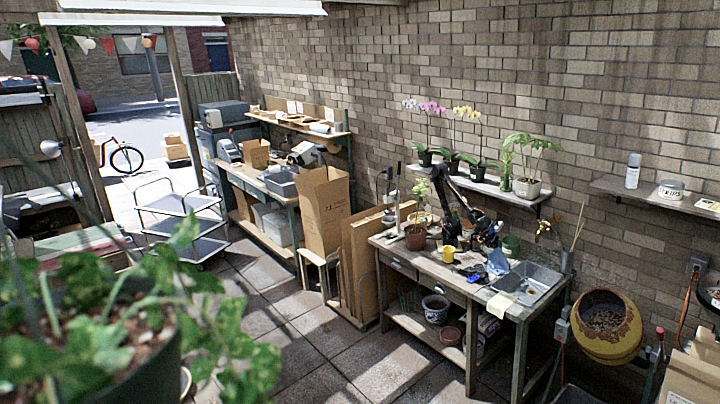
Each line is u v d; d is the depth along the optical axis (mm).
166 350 418
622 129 2056
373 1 2652
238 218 4696
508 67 2439
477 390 2590
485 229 2351
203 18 3411
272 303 3480
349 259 3052
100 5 1631
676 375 1536
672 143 1909
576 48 2119
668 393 1575
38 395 352
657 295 2138
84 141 4386
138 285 537
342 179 3303
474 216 2401
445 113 2906
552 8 2154
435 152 2838
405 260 2585
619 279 2270
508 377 2687
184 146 7317
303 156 3619
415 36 2925
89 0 1626
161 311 480
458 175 2734
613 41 1978
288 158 4300
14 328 461
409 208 3189
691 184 1891
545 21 2201
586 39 2069
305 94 4268
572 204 2364
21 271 457
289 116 4224
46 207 3832
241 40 5097
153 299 432
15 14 3786
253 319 3278
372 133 3592
